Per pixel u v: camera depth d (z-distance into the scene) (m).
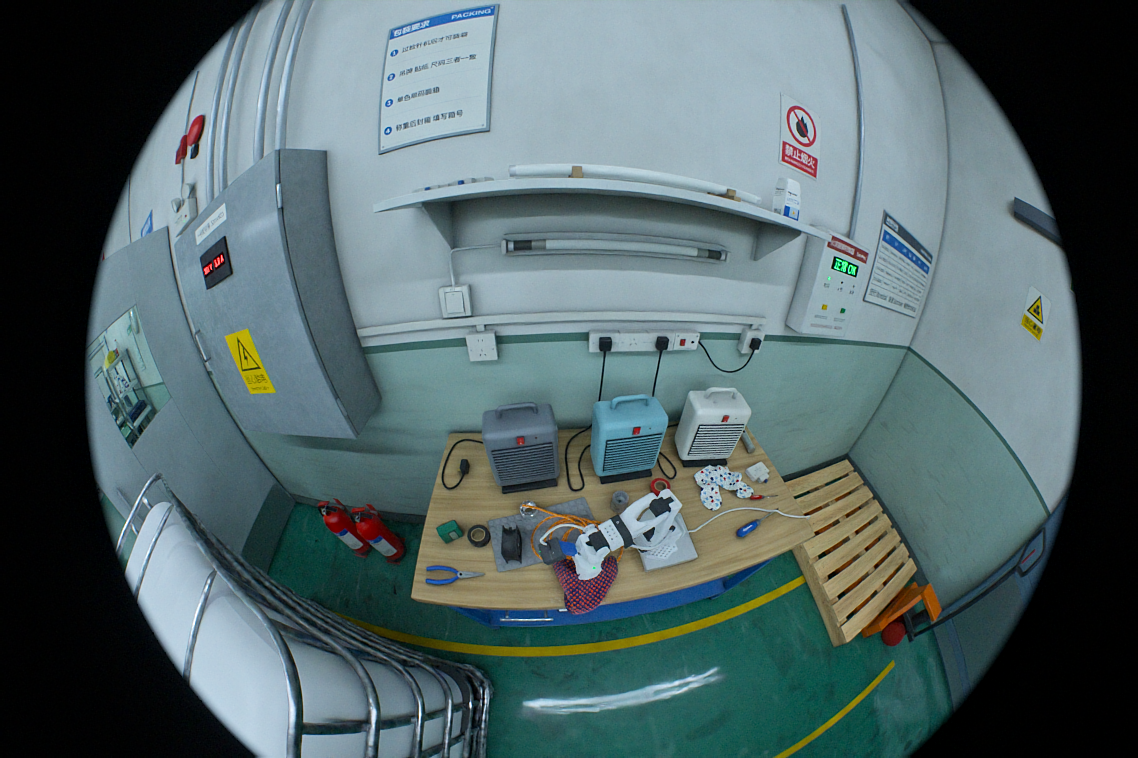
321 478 1.136
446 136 0.474
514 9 0.265
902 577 0.709
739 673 0.720
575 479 0.856
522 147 0.532
